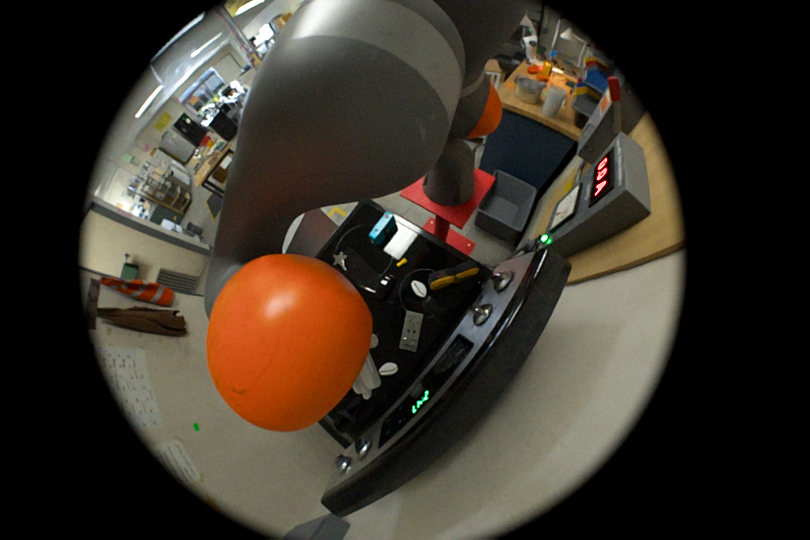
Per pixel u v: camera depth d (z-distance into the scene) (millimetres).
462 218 692
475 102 281
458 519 149
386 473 211
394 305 566
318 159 73
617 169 235
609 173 264
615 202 237
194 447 450
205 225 2976
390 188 109
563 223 475
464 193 666
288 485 620
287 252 1008
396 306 563
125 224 1111
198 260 2429
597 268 318
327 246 692
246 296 76
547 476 117
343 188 97
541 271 255
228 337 64
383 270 609
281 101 52
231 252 126
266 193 101
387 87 54
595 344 229
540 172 1159
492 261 1482
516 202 1528
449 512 180
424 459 208
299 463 833
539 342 432
